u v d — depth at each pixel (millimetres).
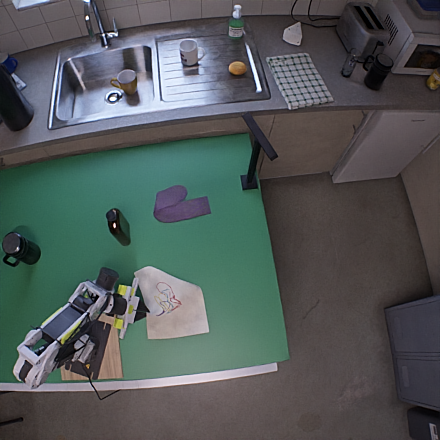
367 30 1313
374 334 1979
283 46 1499
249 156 1401
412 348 1677
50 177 1365
